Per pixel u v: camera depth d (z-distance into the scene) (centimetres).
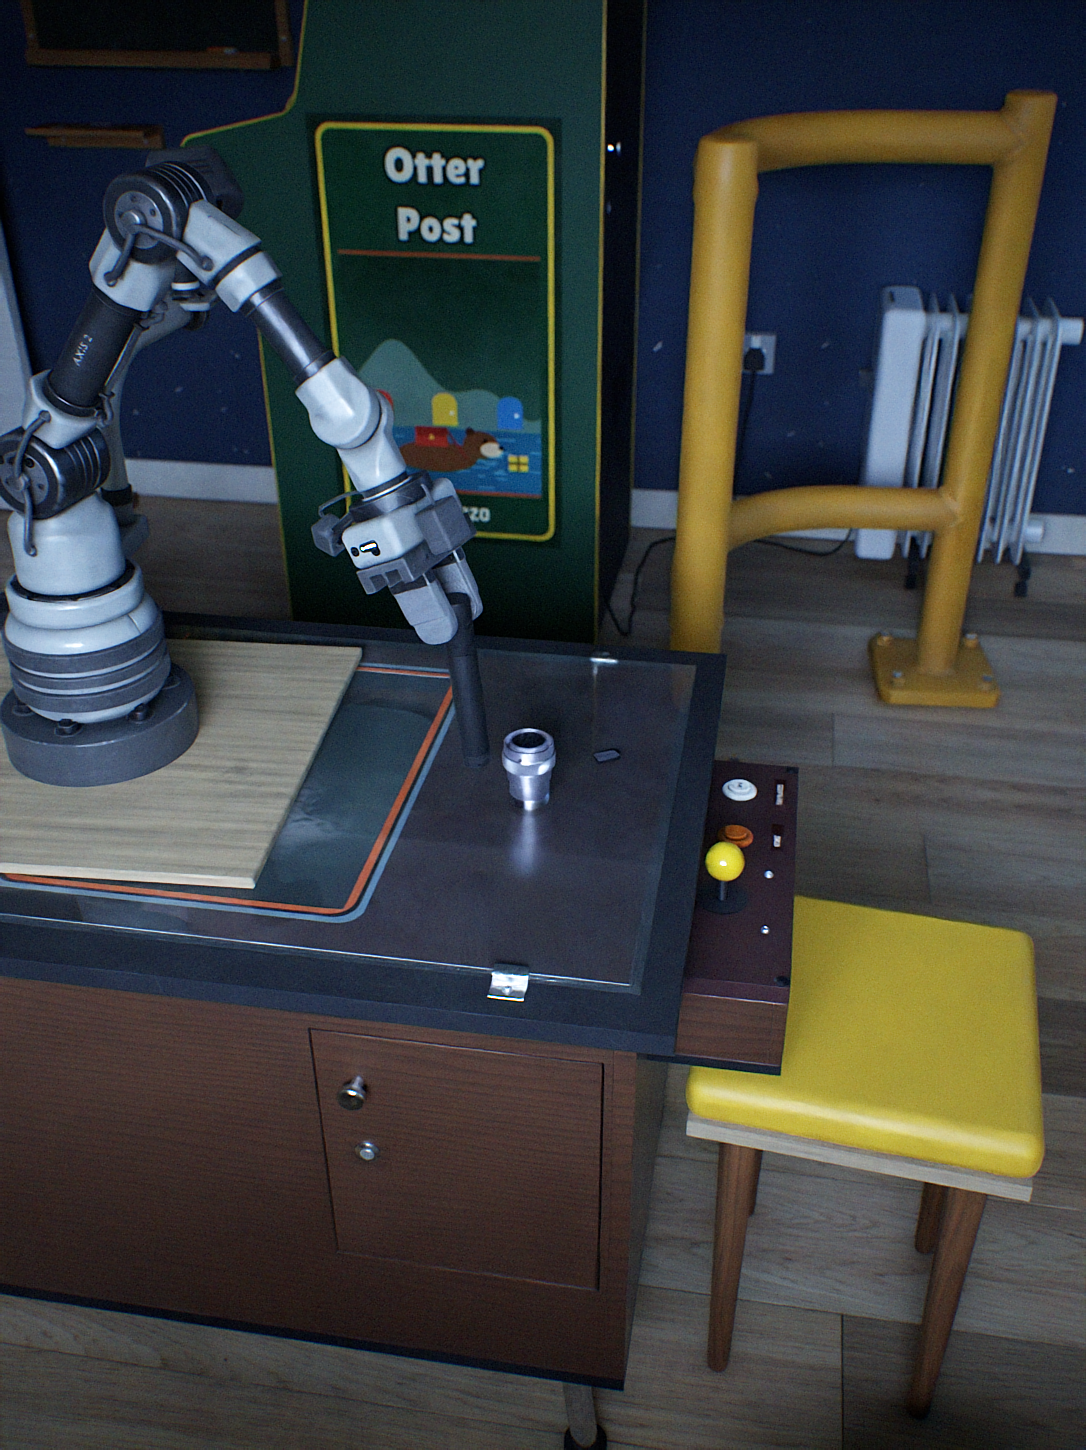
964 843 229.9
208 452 355.2
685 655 151.1
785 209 301.3
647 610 304.5
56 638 121.3
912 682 270.0
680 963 107.8
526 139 239.7
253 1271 129.1
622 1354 126.1
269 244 256.9
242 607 306.3
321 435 106.5
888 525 257.7
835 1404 145.0
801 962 136.1
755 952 117.3
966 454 249.3
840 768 249.6
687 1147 174.6
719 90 291.4
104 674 123.3
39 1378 147.8
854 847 229.0
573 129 237.6
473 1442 141.6
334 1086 114.2
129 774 126.8
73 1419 143.8
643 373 325.3
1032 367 281.7
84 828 120.7
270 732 134.3
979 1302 155.4
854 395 319.6
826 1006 130.7
